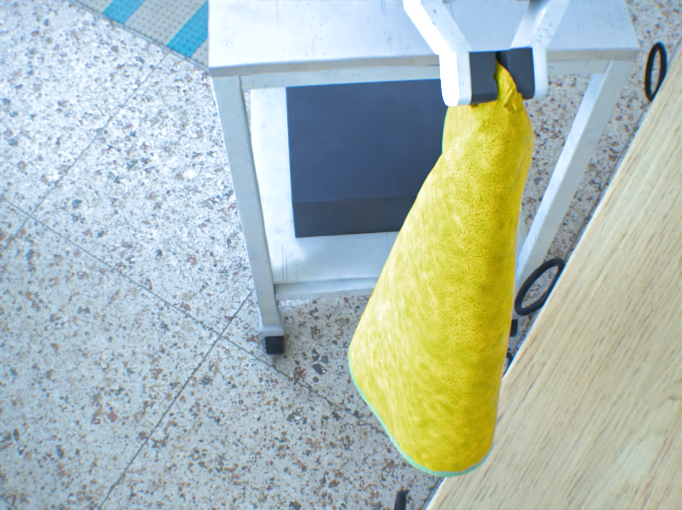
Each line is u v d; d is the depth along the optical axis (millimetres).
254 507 1295
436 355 403
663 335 555
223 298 1428
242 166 903
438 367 407
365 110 1192
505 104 300
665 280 571
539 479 518
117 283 1438
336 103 1197
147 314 1416
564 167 961
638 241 582
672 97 630
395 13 776
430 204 365
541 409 536
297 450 1331
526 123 316
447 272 369
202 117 1567
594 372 545
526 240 1161
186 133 1553
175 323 1411
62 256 1456
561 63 782
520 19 775
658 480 517
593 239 582
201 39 1632
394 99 1200
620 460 523
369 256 1217
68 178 1517
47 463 1316
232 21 771
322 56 756
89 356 1387
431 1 287
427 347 405
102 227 1478
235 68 756
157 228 1478
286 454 1328
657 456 523
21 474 1308
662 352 551
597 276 572
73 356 1387
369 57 757
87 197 1501
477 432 434
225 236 1473
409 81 1212
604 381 543
